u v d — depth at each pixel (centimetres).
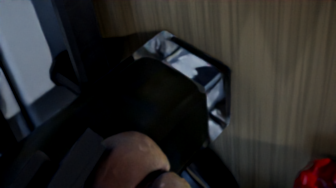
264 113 29.9
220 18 27.4
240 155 34.8
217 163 37.6
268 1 24.2
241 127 32.6
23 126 33.6
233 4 26.0
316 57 24.3
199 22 28.9
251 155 33.8
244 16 26.0
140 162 14.4
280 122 29.4
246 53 27.7
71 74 32.2
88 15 27.7
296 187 26.4
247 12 25.7
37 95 32.8
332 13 22.1
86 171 14.0
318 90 25.6
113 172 14.7
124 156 14.6
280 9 24.0
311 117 27.3
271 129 30.4
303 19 23.4
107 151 15.1
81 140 14.3
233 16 26.6
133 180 14.5
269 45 26.1
